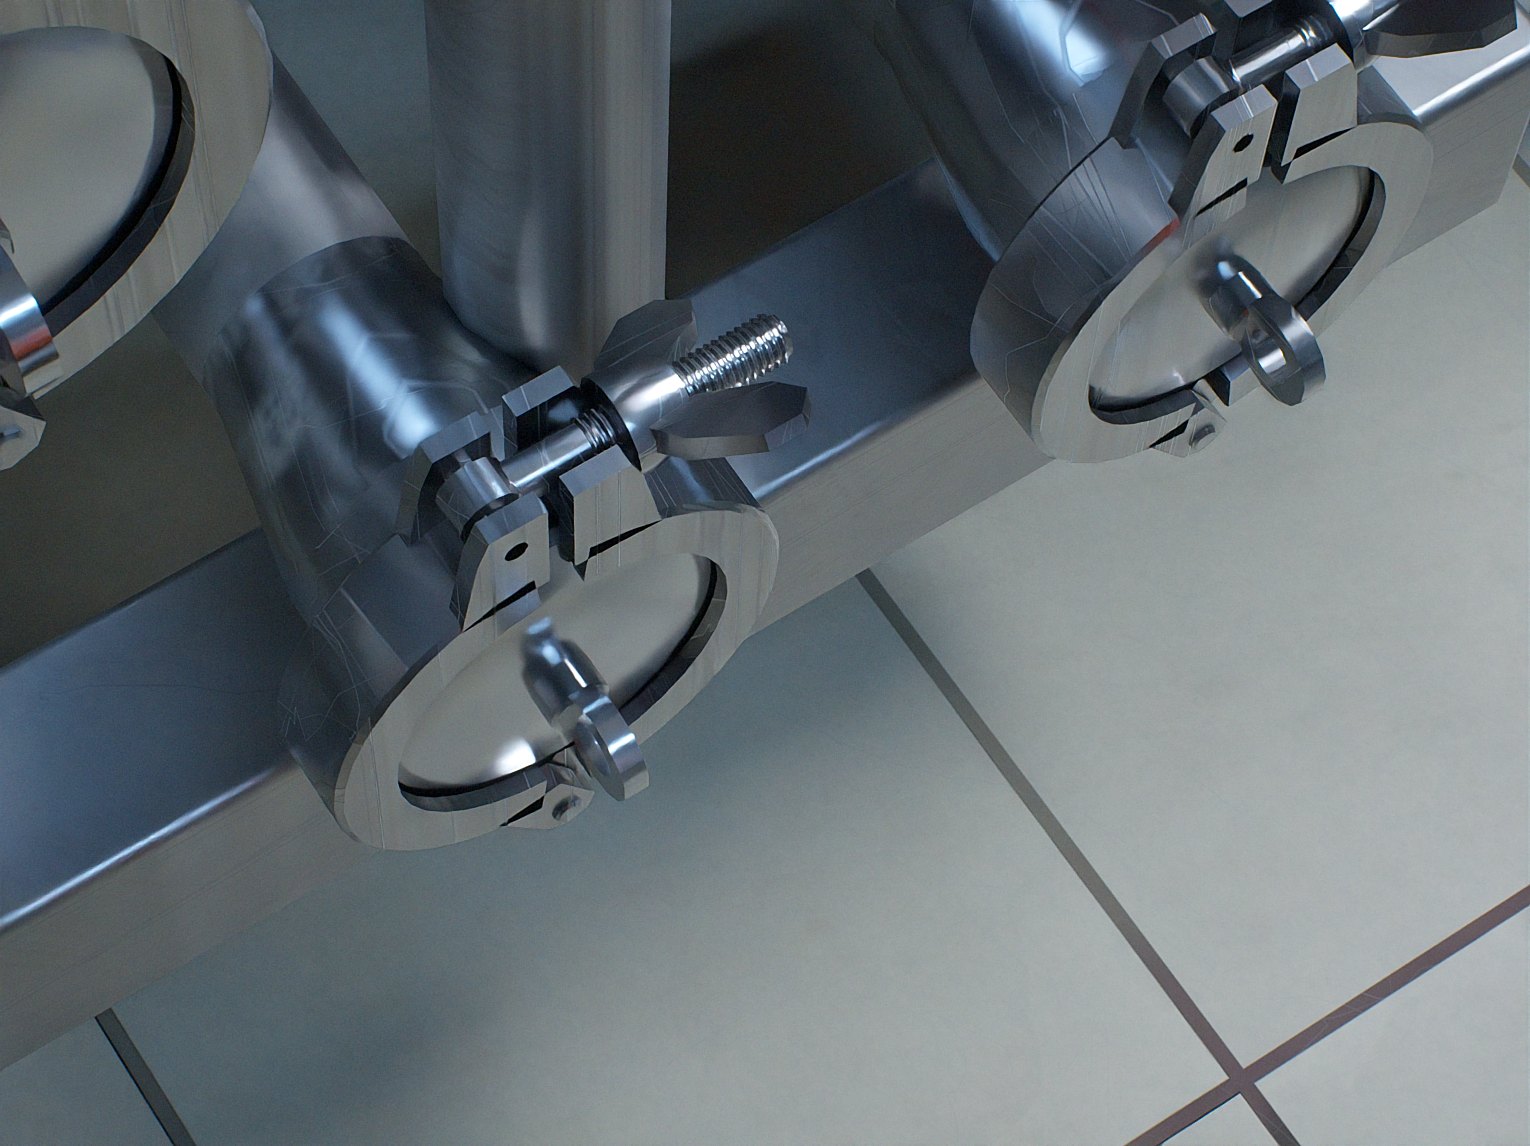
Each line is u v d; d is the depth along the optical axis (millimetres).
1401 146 598
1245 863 810
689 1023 790
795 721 822
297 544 570
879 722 822
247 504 841
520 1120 779
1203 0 705
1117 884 807
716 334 654
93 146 404
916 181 669
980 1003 794
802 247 663
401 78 893
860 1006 793
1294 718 826
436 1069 784
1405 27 565
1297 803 817
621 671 584
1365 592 840
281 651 625
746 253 874
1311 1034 793
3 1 375
